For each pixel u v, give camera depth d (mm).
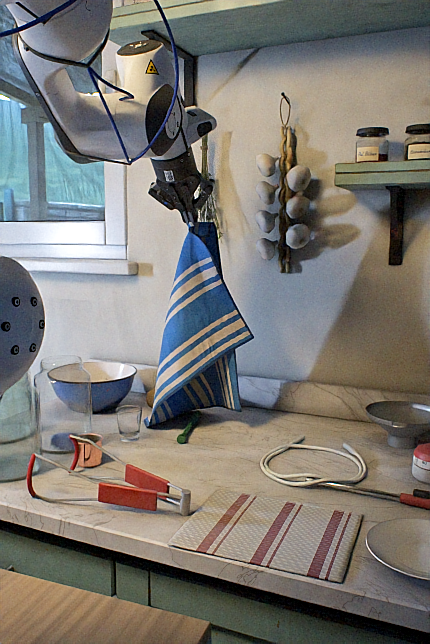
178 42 1170
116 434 1125
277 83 1200
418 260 1135
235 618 719
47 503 835
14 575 665
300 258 1232
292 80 1187
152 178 1350
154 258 1378
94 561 801
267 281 1270
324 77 1160
